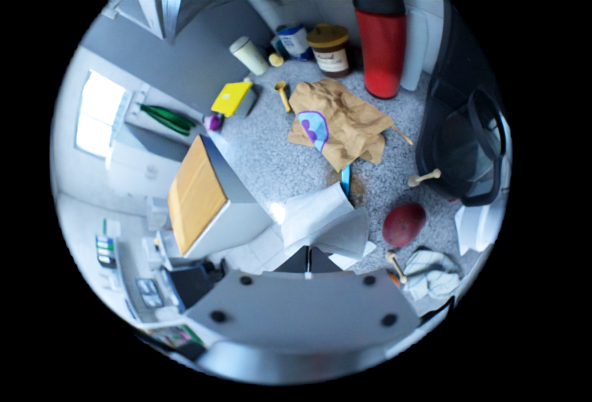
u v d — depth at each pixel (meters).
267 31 0.485
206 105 0.538
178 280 0.643
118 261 0.445
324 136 0.294
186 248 0.660
